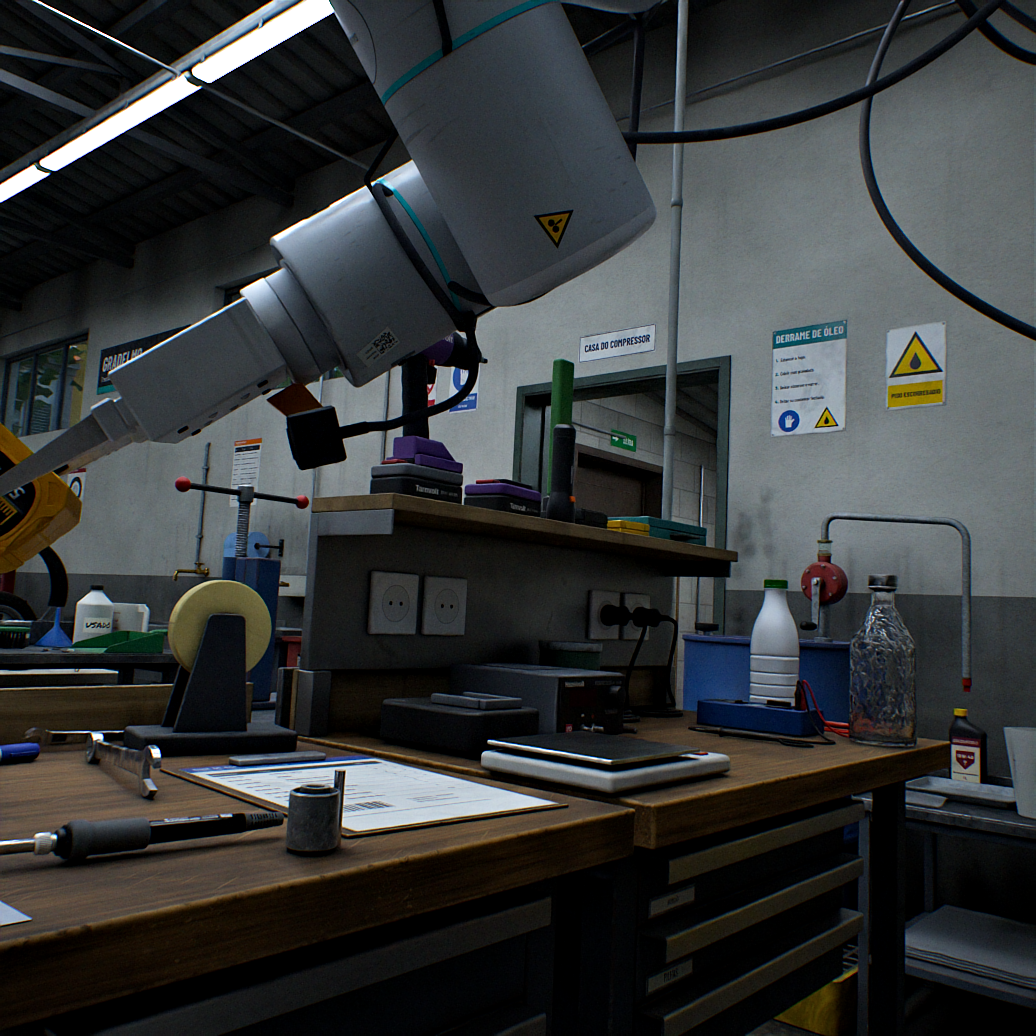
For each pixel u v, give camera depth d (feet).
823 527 10.079
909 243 1.736
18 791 2.612
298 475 18.756
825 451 11.876
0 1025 1.482
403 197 1.765
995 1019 9.022
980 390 10.789
